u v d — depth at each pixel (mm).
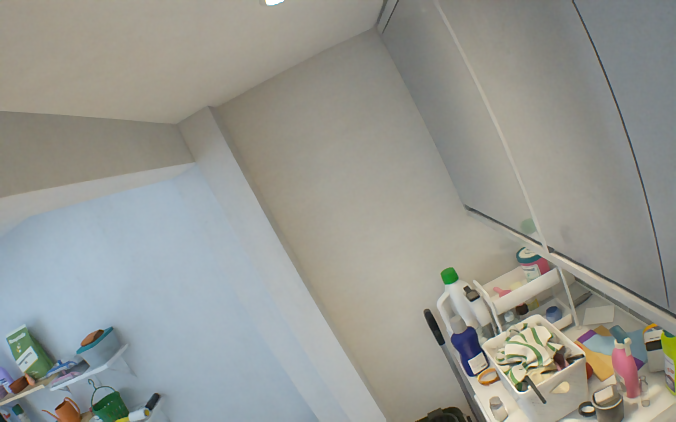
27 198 555
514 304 1305
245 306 1542
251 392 1740
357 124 1468
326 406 1625
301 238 1532
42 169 587
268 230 1415
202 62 900
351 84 1444
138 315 1670
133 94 844
